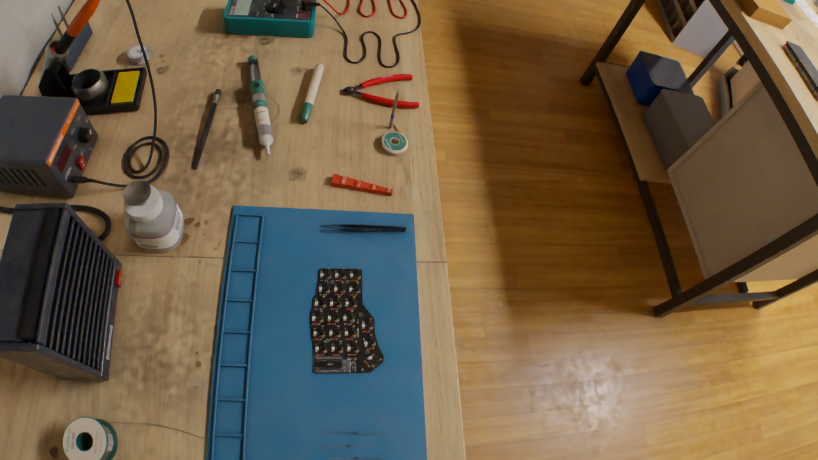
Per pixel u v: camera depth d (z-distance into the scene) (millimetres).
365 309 558
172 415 458
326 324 539
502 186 1709
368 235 607
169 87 661
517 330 1449
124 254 529
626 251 1687
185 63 689
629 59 2308
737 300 1519
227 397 478
